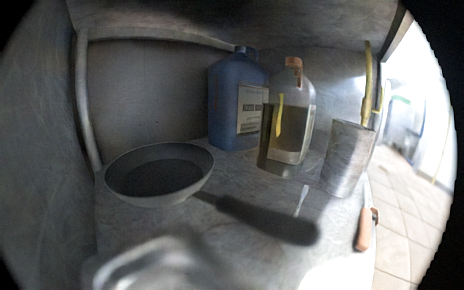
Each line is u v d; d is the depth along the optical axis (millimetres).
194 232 105
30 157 72
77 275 79
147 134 523
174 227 106
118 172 322
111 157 445
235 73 393
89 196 299
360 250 122
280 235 106
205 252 87
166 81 498
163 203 231
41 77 85
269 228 116
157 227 209
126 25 259
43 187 92
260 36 422
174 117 579
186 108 603
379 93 242
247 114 474
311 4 153
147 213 236
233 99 427
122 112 427
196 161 417
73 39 194
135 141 497
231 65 383
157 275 93
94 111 354
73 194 193
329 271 116
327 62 395
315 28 255
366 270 86
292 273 131
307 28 273
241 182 339
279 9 217
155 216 231
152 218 226
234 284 64
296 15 223
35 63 57
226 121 461
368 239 119
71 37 172
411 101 678
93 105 344
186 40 414
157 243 91
